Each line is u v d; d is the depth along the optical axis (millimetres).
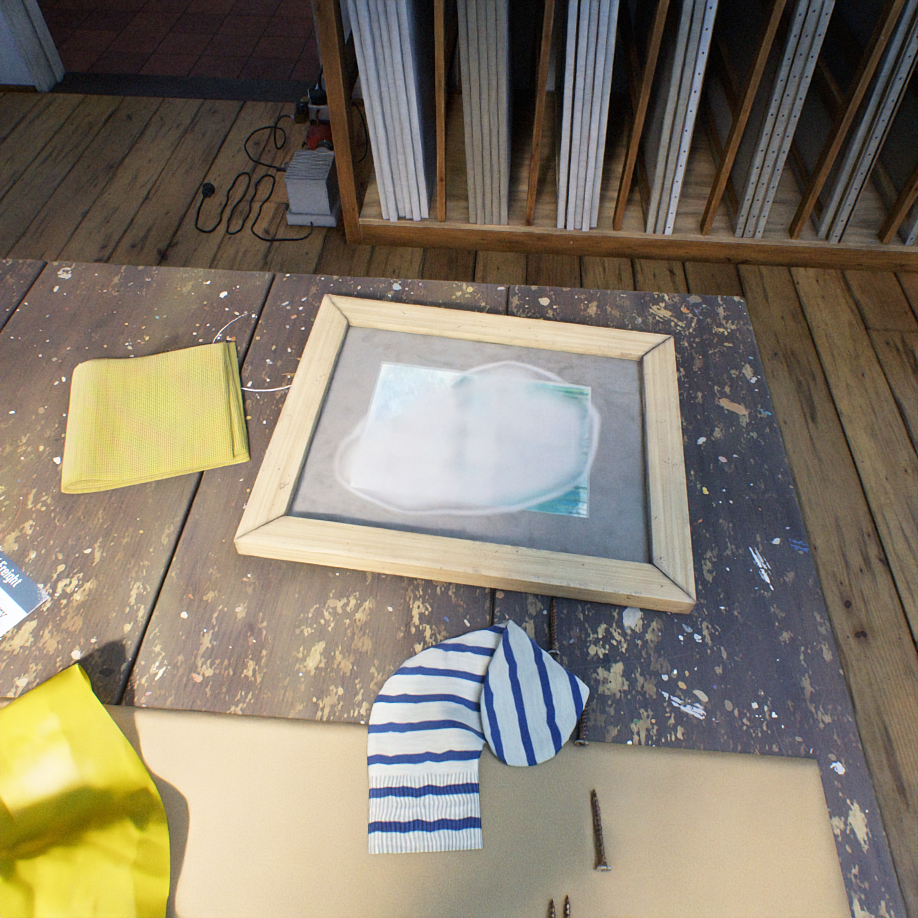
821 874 365
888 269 2059
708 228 2002
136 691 421
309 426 513
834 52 1972
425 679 423
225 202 2259
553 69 2505
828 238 1996
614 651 437
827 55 2019
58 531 487
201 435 529
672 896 359
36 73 2643
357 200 2023
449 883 362
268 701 417
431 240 2096
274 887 360
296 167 2092
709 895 359
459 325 583
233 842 373
